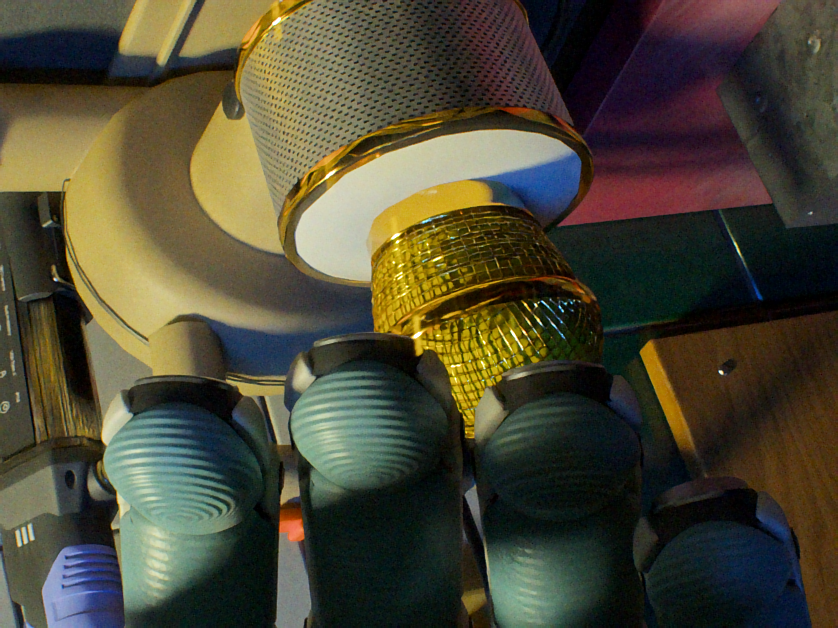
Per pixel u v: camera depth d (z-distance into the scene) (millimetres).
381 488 118
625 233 843
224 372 481
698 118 745
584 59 715
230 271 490
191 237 491
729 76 705
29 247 551
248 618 129
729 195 852
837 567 728
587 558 120
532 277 298
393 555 127
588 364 103
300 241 331
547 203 341
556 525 118
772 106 673
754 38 677
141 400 108
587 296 306
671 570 96
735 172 823
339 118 309
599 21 711
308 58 319
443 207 313
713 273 842
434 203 314
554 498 102
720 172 817
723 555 94
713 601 95
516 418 102
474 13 322
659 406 782
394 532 126
